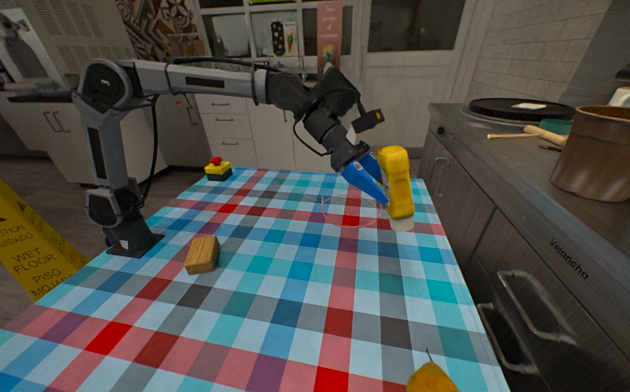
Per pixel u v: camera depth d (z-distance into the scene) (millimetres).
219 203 726
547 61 1360
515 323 572
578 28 1177
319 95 383
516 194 600
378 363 342
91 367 346
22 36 1649
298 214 666
